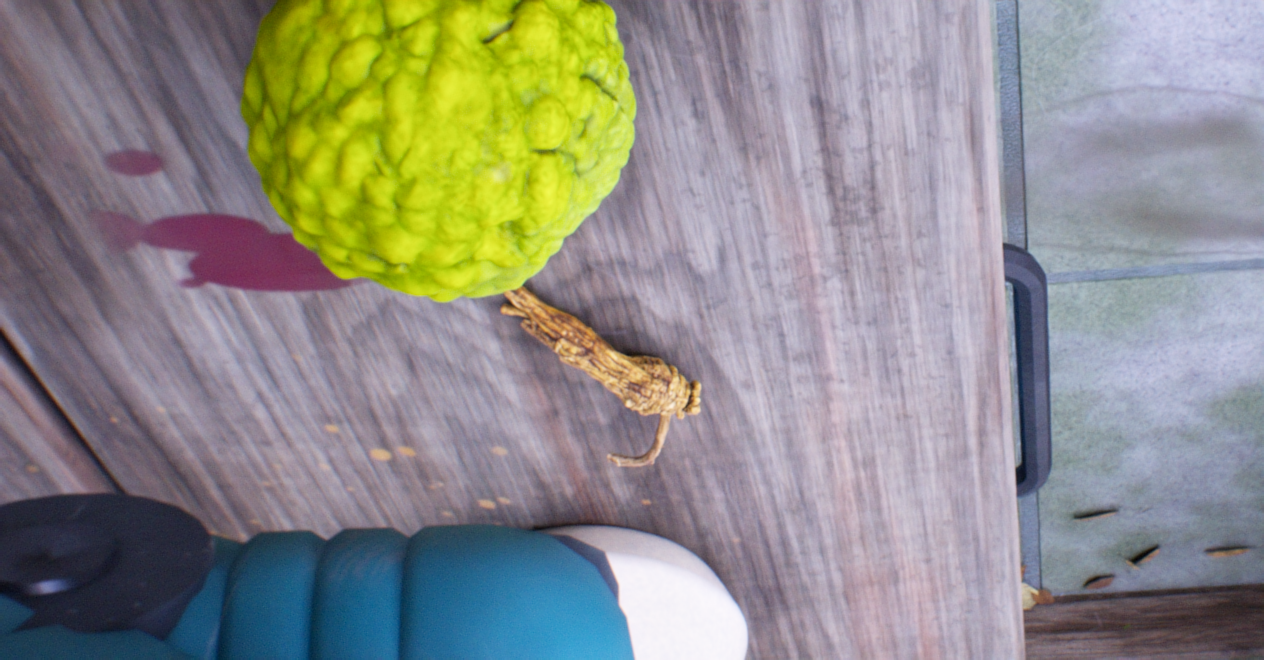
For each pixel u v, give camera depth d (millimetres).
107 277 357
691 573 426
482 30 256
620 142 279
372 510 425
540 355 379
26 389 388
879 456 412
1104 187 1672
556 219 267
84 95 318
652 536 433
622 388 372
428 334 373
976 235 352
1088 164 1646
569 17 266
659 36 310
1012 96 1581
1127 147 1630
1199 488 2078
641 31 309
